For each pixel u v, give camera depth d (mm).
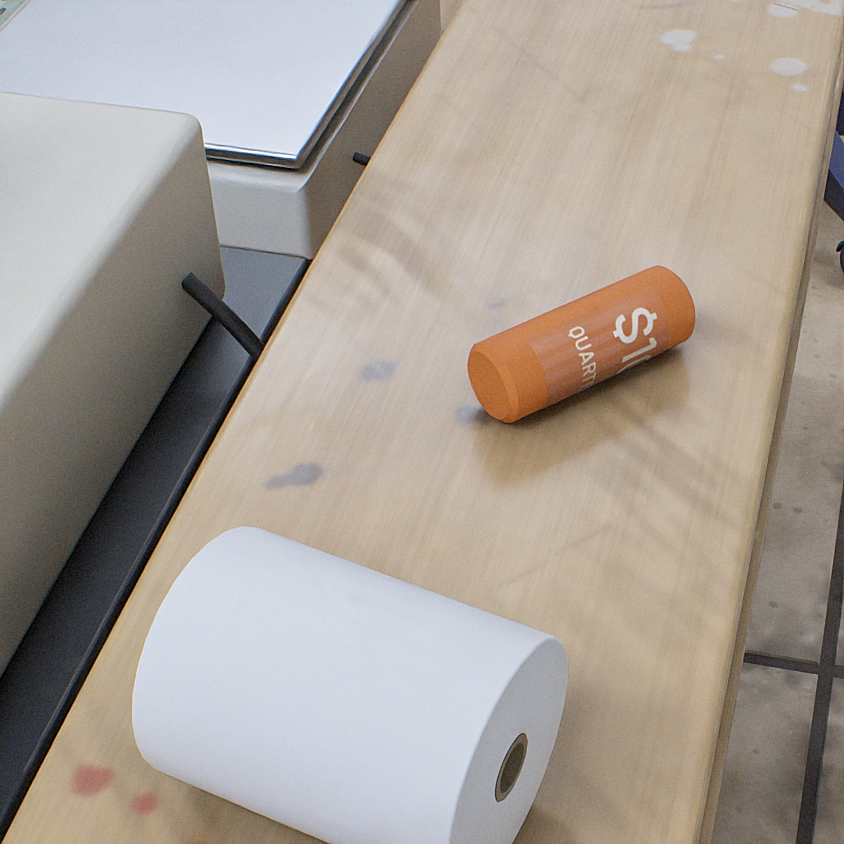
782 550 1960
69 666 464
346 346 488
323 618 334
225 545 347
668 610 424
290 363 481
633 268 527
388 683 326
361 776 324
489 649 332
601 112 593
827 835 1677
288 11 825
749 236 544
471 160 565
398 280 513
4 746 443
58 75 768
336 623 333
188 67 780
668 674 409
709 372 493
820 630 1875
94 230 480
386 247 525
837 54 641
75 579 488
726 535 444
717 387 488
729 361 497
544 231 538
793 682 1817
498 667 329
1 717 449
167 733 338
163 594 414
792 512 2007
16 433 439
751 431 475
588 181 560
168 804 370
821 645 1861
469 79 604
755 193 563
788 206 559
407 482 449
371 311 501
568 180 560
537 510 446
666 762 390
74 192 493
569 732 394
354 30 815
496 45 623
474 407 473
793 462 2071
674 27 644
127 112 528
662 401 481
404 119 581
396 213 539
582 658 410
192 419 541
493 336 459
